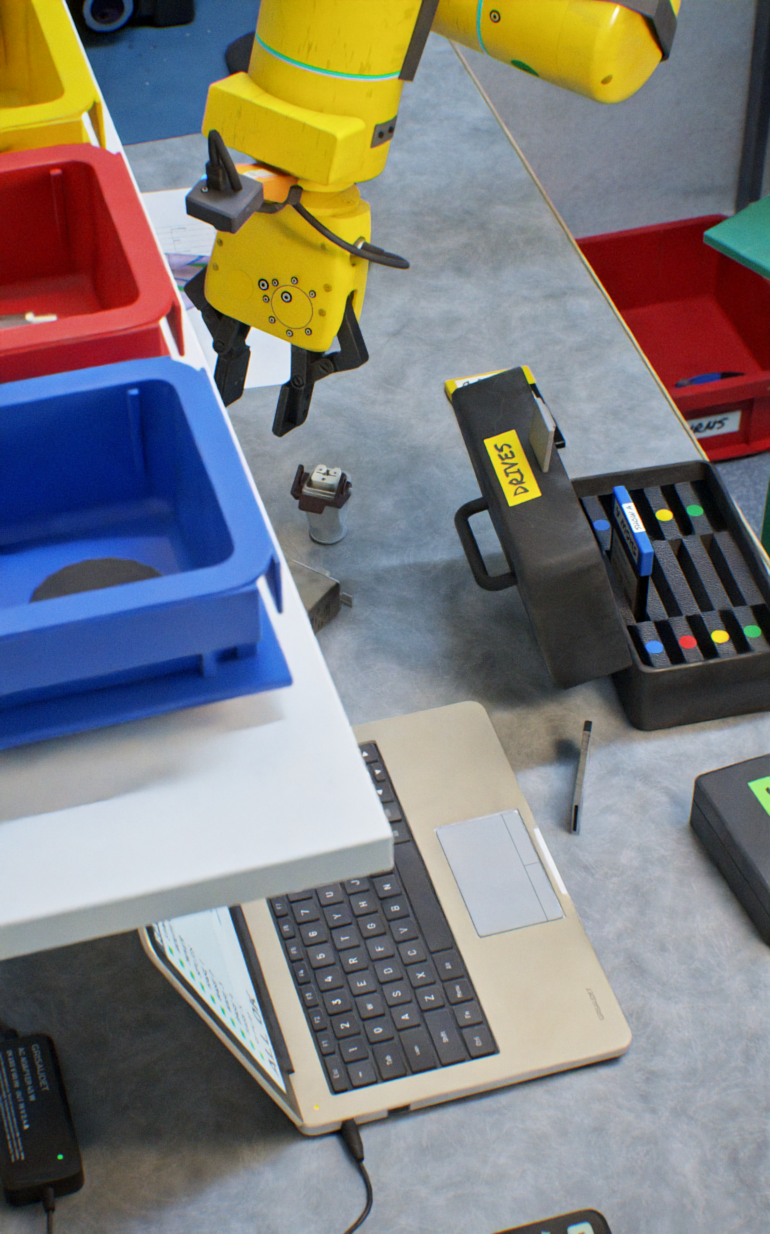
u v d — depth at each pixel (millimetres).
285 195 1515
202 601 897
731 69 3377
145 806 913
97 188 1102
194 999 1319
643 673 1642
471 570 1655
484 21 1500
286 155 1485
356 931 1541
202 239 2115
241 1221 1400
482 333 2017
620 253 3455
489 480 1624
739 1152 1433
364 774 924
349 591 1788
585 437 1917
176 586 899
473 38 1520
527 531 1581
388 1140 1440
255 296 1587
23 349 1008
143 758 931
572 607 1578
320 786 920
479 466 1637
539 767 1659
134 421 998
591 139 3388
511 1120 1450
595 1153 1433
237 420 1935
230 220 1448
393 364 1987
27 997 1518
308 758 930
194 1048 1489
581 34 1464
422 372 1979
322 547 1824
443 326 2024
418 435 1920
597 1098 1461
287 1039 1477
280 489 1873
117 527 1019
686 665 1643
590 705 1702
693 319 3513
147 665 933
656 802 1635
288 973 1514
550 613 1577
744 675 1661
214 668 942
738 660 1649
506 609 1774
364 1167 1422
